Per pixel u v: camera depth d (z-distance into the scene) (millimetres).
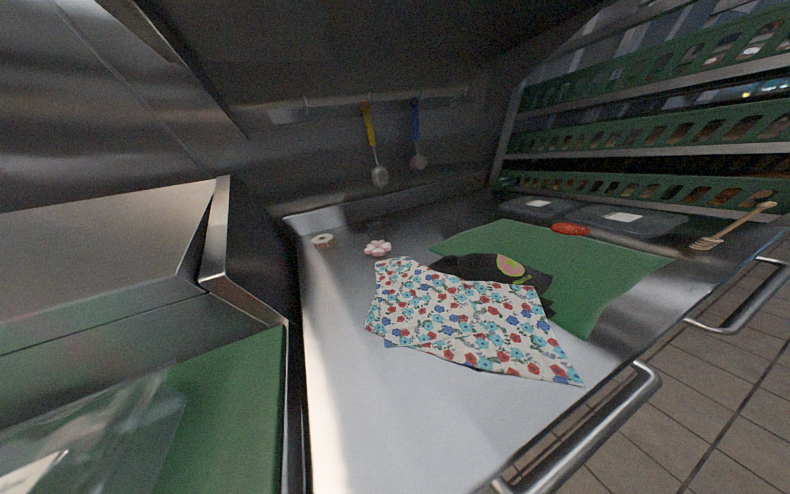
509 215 531
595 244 353
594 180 549
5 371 180
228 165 452
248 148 447
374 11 285
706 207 412
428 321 245
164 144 389
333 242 520
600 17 593
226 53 329
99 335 195
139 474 159
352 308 296
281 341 260
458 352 205
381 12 289
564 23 400
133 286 180
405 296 291
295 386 229
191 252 223
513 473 566
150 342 226
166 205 318
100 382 233
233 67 362
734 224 269
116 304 183
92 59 300
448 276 276
